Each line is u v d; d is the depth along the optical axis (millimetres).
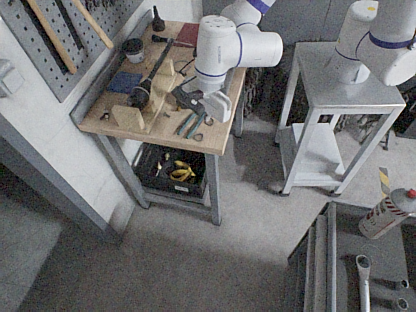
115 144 1279
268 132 2159
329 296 708
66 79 1014
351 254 760
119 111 983
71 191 1159
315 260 805
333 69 1183
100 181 1387
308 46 1360
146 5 1526
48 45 906
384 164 1929
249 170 1964
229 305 1469
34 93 904
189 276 1568
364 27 995
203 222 1755
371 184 1844
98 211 1415
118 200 1608
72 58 1025
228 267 1585
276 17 2119
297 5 2007
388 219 673
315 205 1779
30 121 908
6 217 1849
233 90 1181
